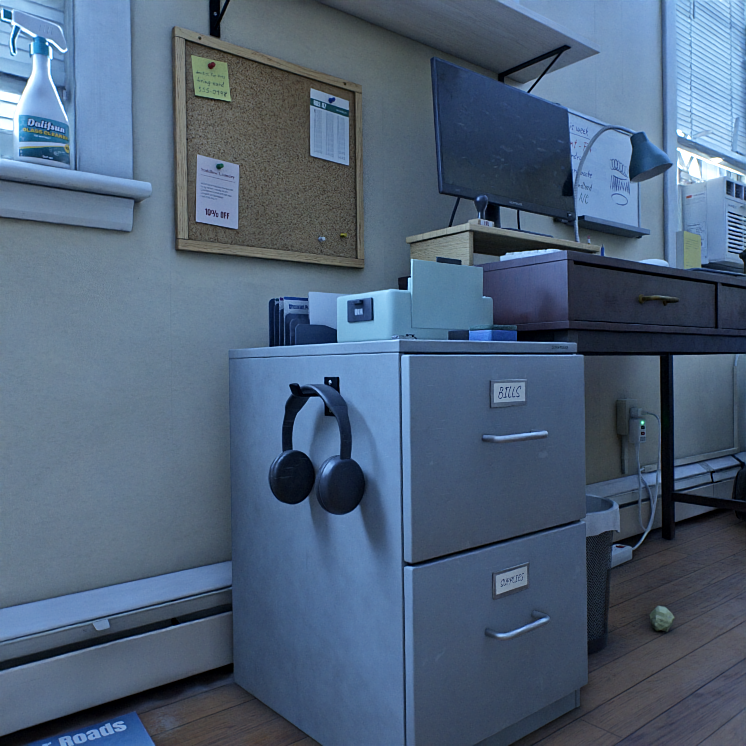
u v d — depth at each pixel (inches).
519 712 41.10
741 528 95.00
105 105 47.34
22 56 45.54
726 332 63.06
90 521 47.33
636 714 45.14
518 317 50.93
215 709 46.60
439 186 57.56
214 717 45.53
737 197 105.38
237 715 45.76
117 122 47.83
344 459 37.17
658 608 59.20
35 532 45.09
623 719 44.53
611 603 66.08
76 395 46.76
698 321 60.31
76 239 46.79
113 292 48.38
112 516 48.29
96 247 47.64
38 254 45.26
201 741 42.62
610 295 51.34
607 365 88.52
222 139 53.25
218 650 50.65
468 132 59.90
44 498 45.45
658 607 59.28
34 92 43.47
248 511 48.50
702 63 107.81
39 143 43.32
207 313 52.96
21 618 43.59
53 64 46.77
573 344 45.80
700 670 51.44
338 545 40.30
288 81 57.12
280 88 56.62
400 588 36.11
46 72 44.10
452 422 37.49
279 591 45.46
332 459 37.14
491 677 39.49
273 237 56.16
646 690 48.43
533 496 42.01
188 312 51.96
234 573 50.26
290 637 44.51
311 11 59.21
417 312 44.21
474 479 38.61
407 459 35.70
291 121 57.30
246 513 48.73
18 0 45.35
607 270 51.09
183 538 51.65
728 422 111.12
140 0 49.66
